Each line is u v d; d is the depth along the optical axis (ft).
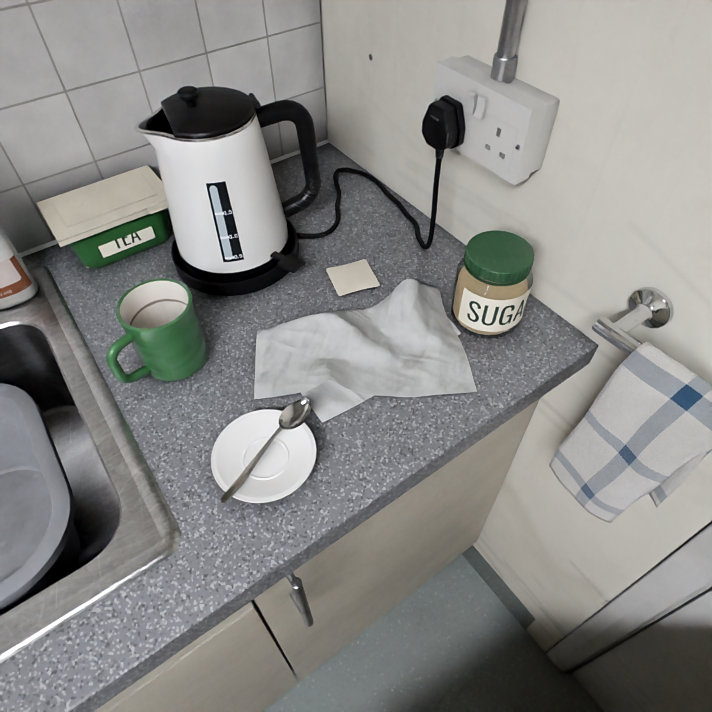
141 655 1.485
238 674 2.593
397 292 2.233
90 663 1.474
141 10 2.250
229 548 1.672
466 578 4.458
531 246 2.256
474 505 3.300
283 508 1.754
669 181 1.646
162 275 2.494
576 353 2.157
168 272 2.507
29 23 2.060
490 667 4.041
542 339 2.208
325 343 2.187
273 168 3.068
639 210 1.773
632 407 1.788
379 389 2.044
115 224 2.369
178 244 2.365
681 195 1.636
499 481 3.287
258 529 1.710
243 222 2.196
